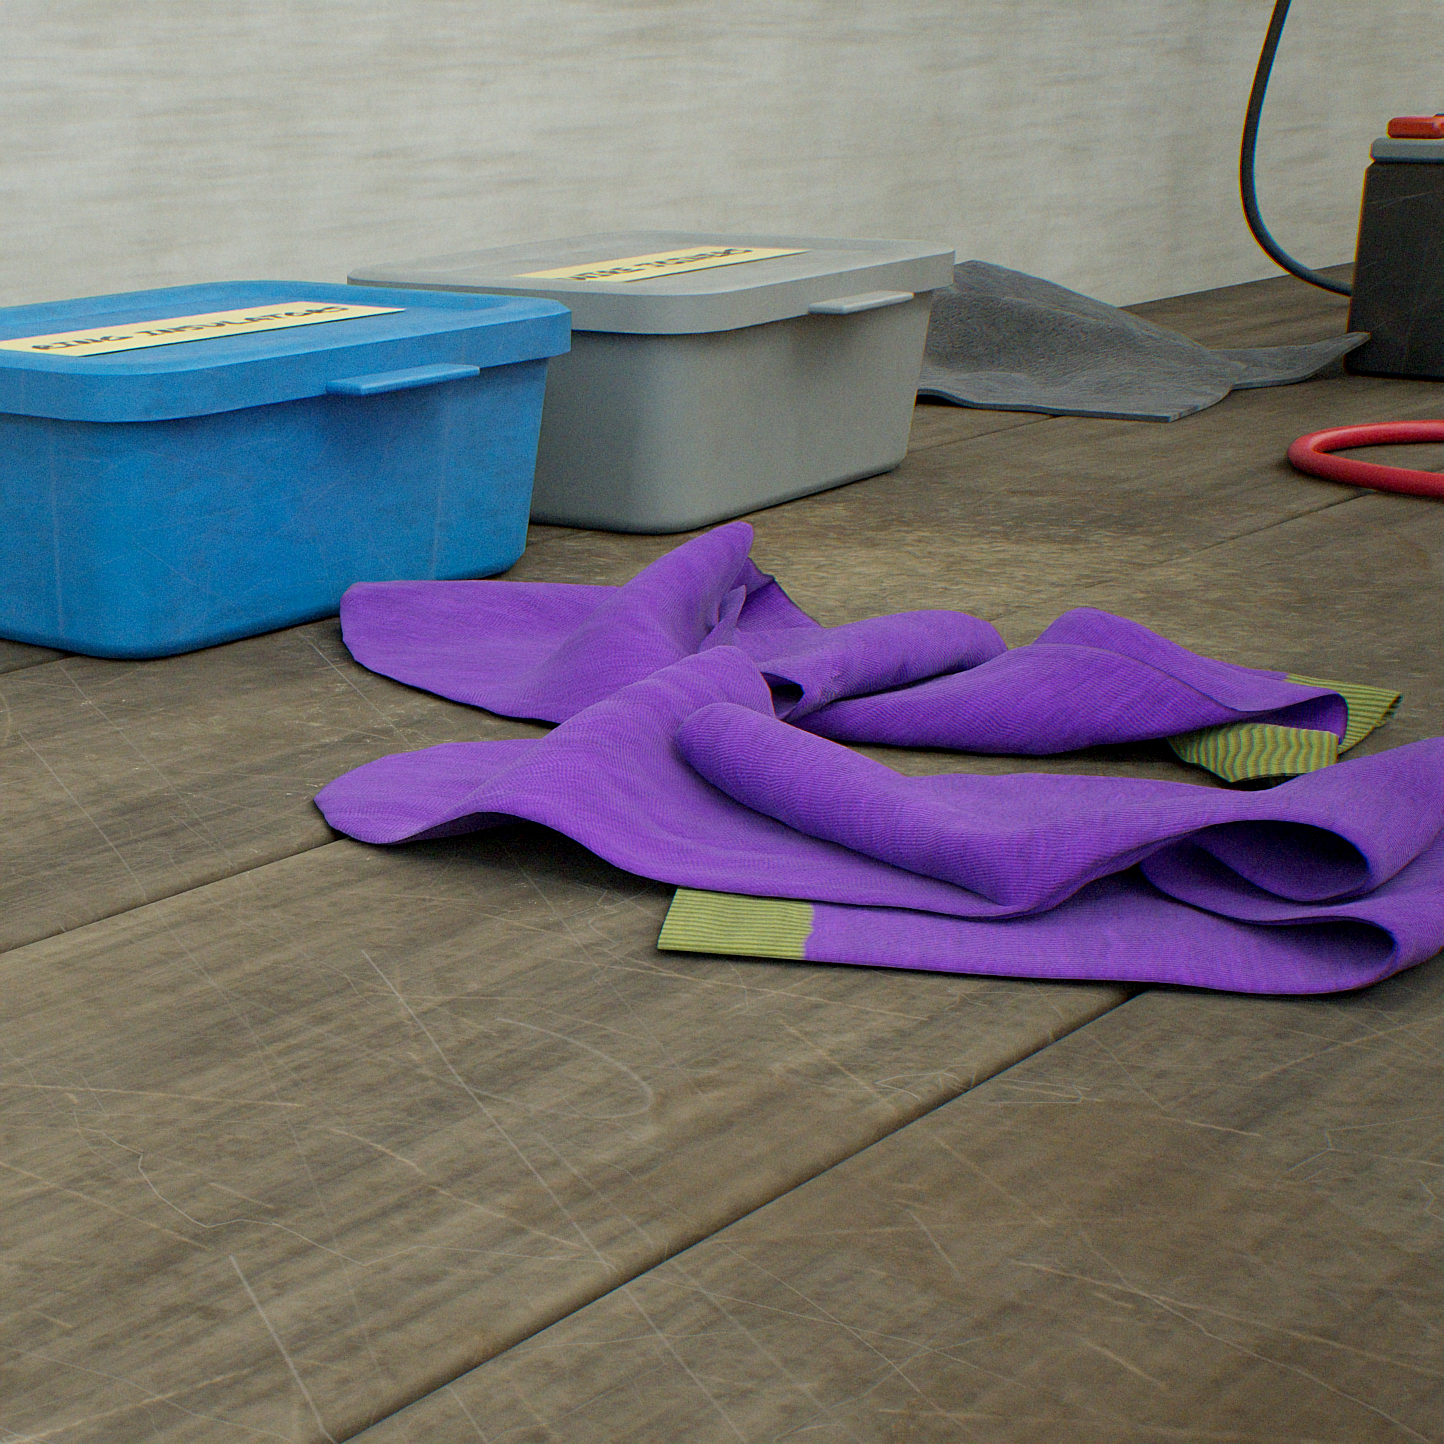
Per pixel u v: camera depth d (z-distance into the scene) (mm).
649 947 443
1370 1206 344
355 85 897
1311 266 1463
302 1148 369
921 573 722
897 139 1141
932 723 547
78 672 635
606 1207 349
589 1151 366
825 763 480
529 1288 327
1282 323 1232
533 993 424
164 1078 394
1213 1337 312
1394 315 1046
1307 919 424
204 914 464
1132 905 449
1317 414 972
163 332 686
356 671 630
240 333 684
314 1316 321
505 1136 371
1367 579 703
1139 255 1319
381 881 480
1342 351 1046
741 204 1070
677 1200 350
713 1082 388
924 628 582
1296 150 1419
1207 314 1271
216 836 507
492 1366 309
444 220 944
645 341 752
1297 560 728
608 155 1002
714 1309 321
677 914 451
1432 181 1023
